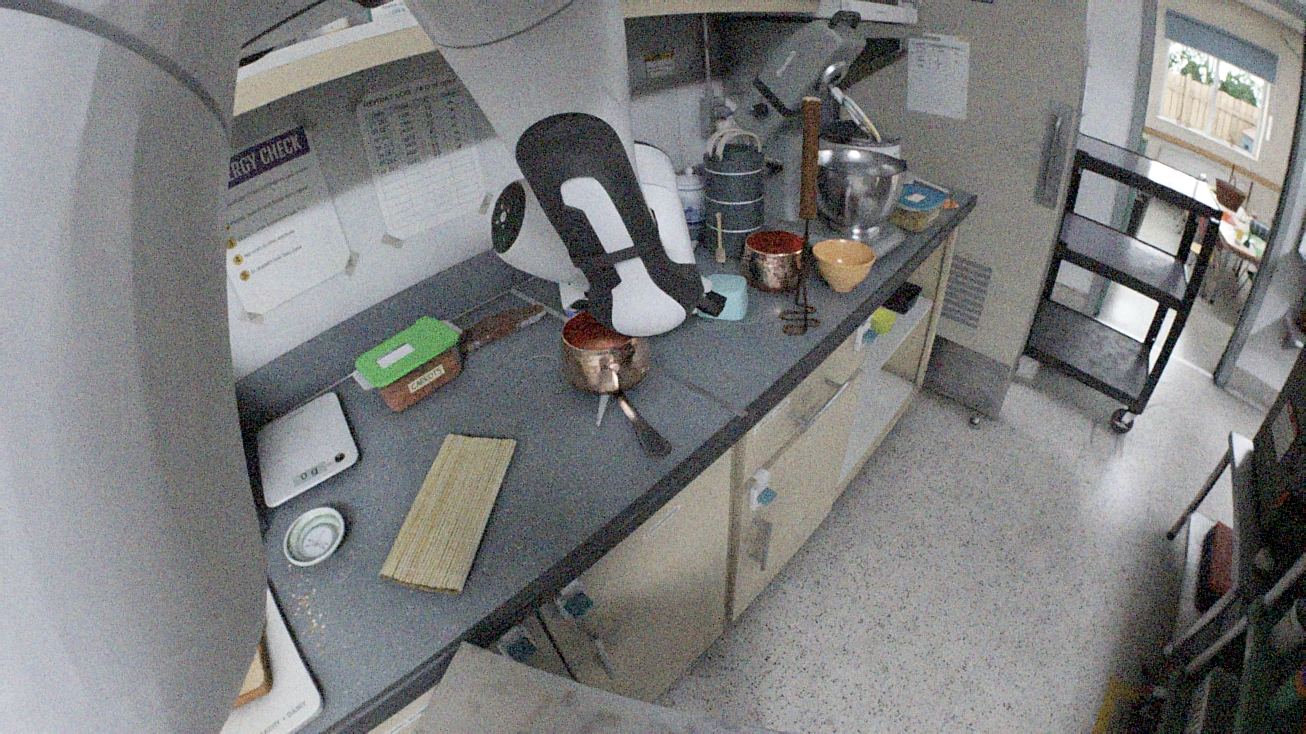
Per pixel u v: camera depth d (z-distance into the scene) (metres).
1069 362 1.796
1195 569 0.980
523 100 0.259
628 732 0.389
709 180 1.064
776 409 0.885
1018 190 1.409
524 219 0.449
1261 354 1.477
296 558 0.569
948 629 1.246
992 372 1.787
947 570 1.400
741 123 1.166
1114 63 1.592
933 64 1.406
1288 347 1.279
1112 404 1.817
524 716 0.404
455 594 0.548
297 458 0.718
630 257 0.356
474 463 0.701
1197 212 1.096
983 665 1.132
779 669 1.251
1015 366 1.698
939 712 1.061
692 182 1.210
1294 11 0.604
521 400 0.816
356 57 0.473
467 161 0.947
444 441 0.738
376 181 0.835
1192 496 1.333
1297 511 0.574
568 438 0.740
